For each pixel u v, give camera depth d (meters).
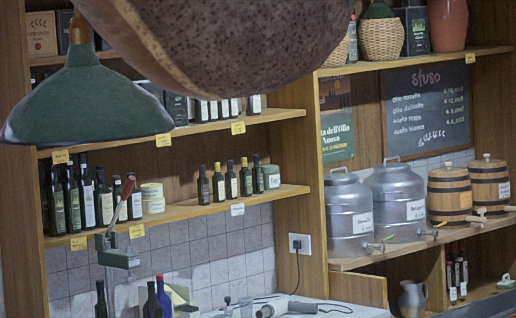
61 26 5.035
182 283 5.730
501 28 6.798
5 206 5.045
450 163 6.480
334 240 5.956
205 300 5.823
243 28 0.900
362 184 6.060
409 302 6.302
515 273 6.938
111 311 5.125
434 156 6.804
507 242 6.948
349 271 6.424
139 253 5.565
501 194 6.623
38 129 2.579
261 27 0.908
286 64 0.940
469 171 6.666
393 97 6.543
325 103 6.249
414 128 6.661
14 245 5.037
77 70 2.660
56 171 5.039
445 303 6.382
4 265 5.103
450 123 6.847
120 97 2.618
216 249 5.849
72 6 5.271
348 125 6.361
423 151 6.717
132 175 5.274
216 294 5.864
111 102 2.599
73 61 2.674
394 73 6.538
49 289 5.273
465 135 6.934
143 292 5.492
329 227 5.955
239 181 5.918
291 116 5.776
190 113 5.570
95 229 5.159
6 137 2.632
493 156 6.938
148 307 5.176
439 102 6.779
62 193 5.047
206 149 5.778
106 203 5.169
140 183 5.547
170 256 5.677
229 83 0.923
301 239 5.946
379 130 6.515
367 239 5.996
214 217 5.831
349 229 5.946
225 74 0.915
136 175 5.531
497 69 6.848
